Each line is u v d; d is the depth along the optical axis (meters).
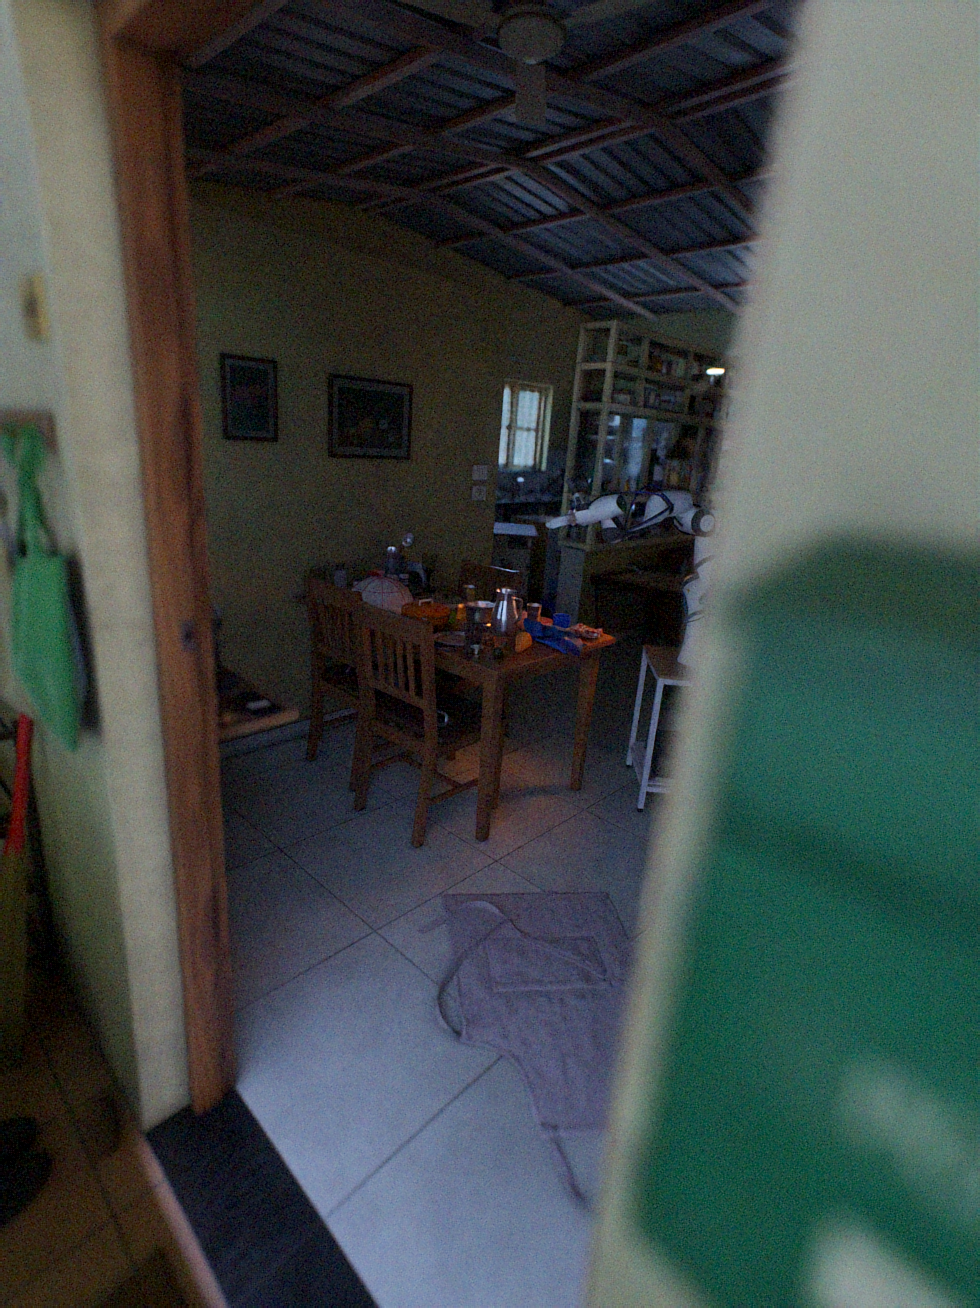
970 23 0.264
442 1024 1.855
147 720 1.297
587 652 2.949
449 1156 1.526
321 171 5.635
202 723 1.342
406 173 5.850
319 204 6.561
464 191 6.250
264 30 3.345
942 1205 0.232
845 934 0.238
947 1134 0.226
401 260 7.370
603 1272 0.525
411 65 3.633
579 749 3.129
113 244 1.066
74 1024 1.797
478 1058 1.770
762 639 0.245
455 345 3.665
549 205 6.336
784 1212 0.275
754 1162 0.280
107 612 1.195
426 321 3.487
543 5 2.098
